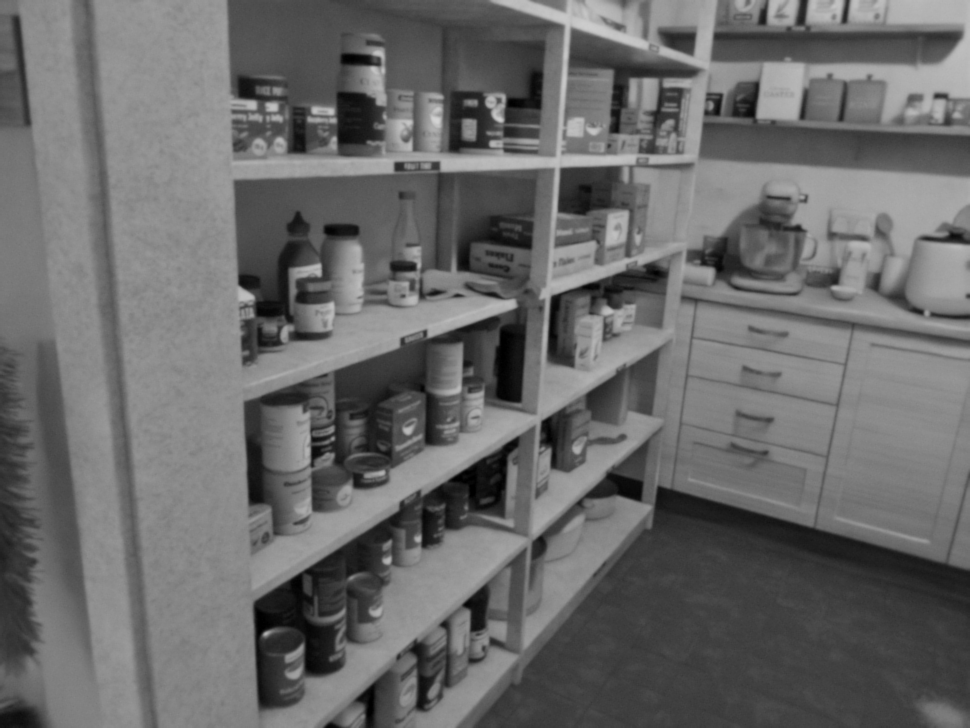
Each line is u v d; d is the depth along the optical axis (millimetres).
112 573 729
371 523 1318
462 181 1903
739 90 2840
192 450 749
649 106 2887
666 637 2280
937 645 2301
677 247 2509
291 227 1287
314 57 1407
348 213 1568
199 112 682
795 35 2663
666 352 2704
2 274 738
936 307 2347
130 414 681
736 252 3038
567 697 2019
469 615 1866
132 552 721
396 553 1752
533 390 1813
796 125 2644
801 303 2489
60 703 885
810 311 2475
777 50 2800
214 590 810
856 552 2643
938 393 2364
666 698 2031
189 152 681
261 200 1365
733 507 2831
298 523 1241
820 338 2498
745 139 2925
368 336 1269
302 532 1250
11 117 642
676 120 2400
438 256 1862
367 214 1620
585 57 2235
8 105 641
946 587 2521
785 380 2584
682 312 2710
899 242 2742
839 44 2696
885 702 2055
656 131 2249
